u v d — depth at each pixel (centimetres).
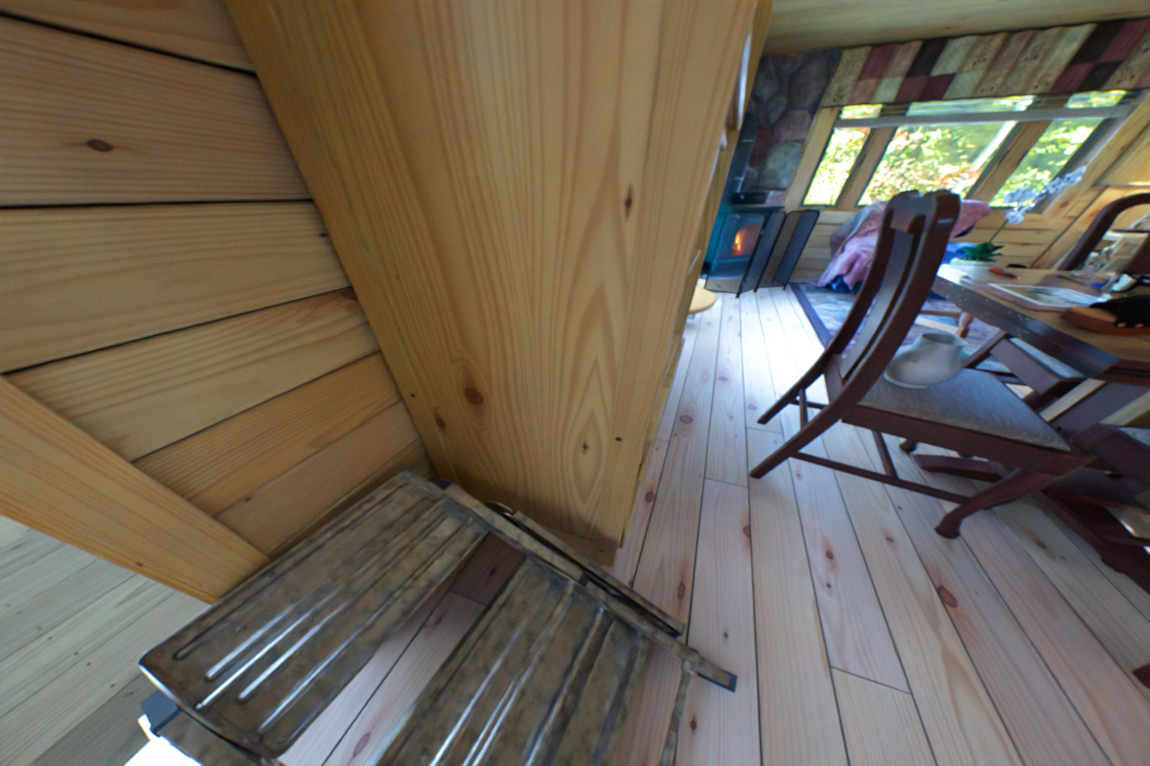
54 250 29.4
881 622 77.8
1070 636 75.4
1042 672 69.8
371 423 66.3
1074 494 99.6
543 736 51.5
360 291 53.0
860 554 92.3
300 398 52.3
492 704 52.3
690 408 154.0
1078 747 60.4
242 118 37.9
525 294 44.1
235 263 40.7
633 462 58.4
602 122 29.8
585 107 29.5
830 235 352.3
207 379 41.3
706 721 63.3
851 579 86.4
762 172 335.8
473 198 38.0
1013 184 295.5
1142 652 72.8
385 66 32.5
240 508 48.7
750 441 133.8
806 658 71.8
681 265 34.9
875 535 97.4
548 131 31.6
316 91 36.1
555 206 35.7
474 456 76.6
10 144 26.3
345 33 31.8
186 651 43.7
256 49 34.8
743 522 101.2
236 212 39.6
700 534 97.6
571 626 64.1
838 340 110.8
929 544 95.0
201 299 38.8
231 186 38.6
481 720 50.7
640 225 33.7
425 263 46.1
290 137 39.9
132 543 37.9
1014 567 89.2
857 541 96.3
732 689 65.7
